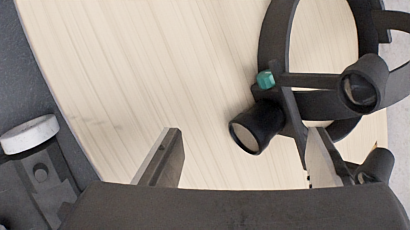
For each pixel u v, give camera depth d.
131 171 0.162
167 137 0.129
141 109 0.162
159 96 0.168
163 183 0.106
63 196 0.689
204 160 0.190
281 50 0.187
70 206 0.086
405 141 0.389
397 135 0.400
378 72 0.108
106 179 0.153
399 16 0.232
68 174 0.703
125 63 0.154
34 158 0.622
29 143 0.623
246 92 0.205
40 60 0.128
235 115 0.201
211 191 0.074
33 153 0.628
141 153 0.164
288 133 0.196
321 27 0.255
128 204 0.071
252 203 0.068
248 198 0.070
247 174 0.214
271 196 0.069
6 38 0.713
